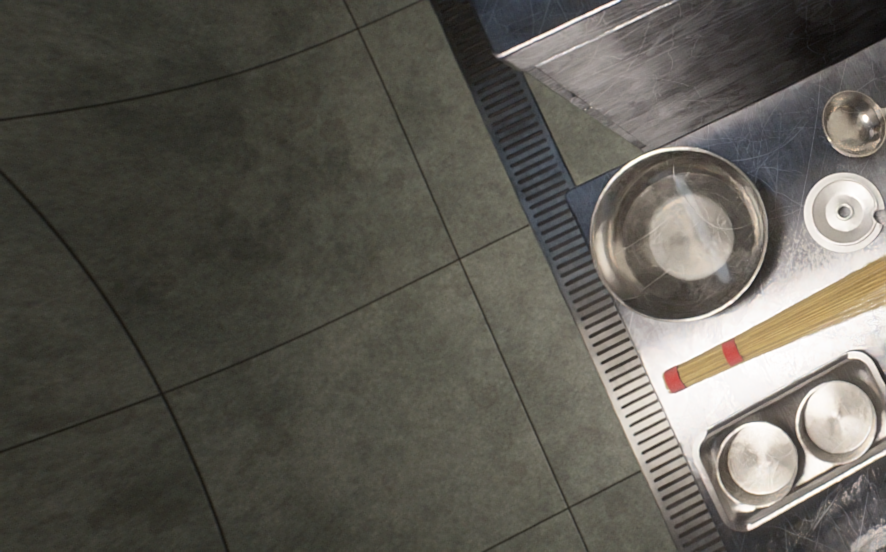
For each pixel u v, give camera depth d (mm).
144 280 1491
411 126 1530
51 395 1469
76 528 1444
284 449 1454
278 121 1529
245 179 1515
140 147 1521
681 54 820
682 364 849
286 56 1545
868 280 840
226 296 1488
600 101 836
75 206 1507
